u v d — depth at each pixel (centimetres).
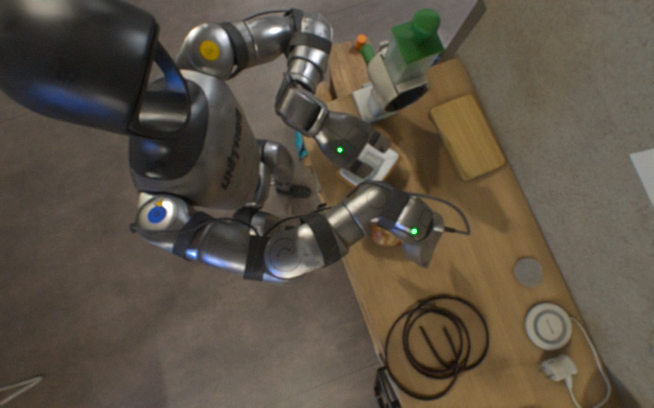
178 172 37.2
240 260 35.0
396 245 57.1
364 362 139.8
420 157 63.2
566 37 43.1
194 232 34.8
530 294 59.2
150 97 32.3
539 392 56.7
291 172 96.1
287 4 166.4
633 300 47.3
